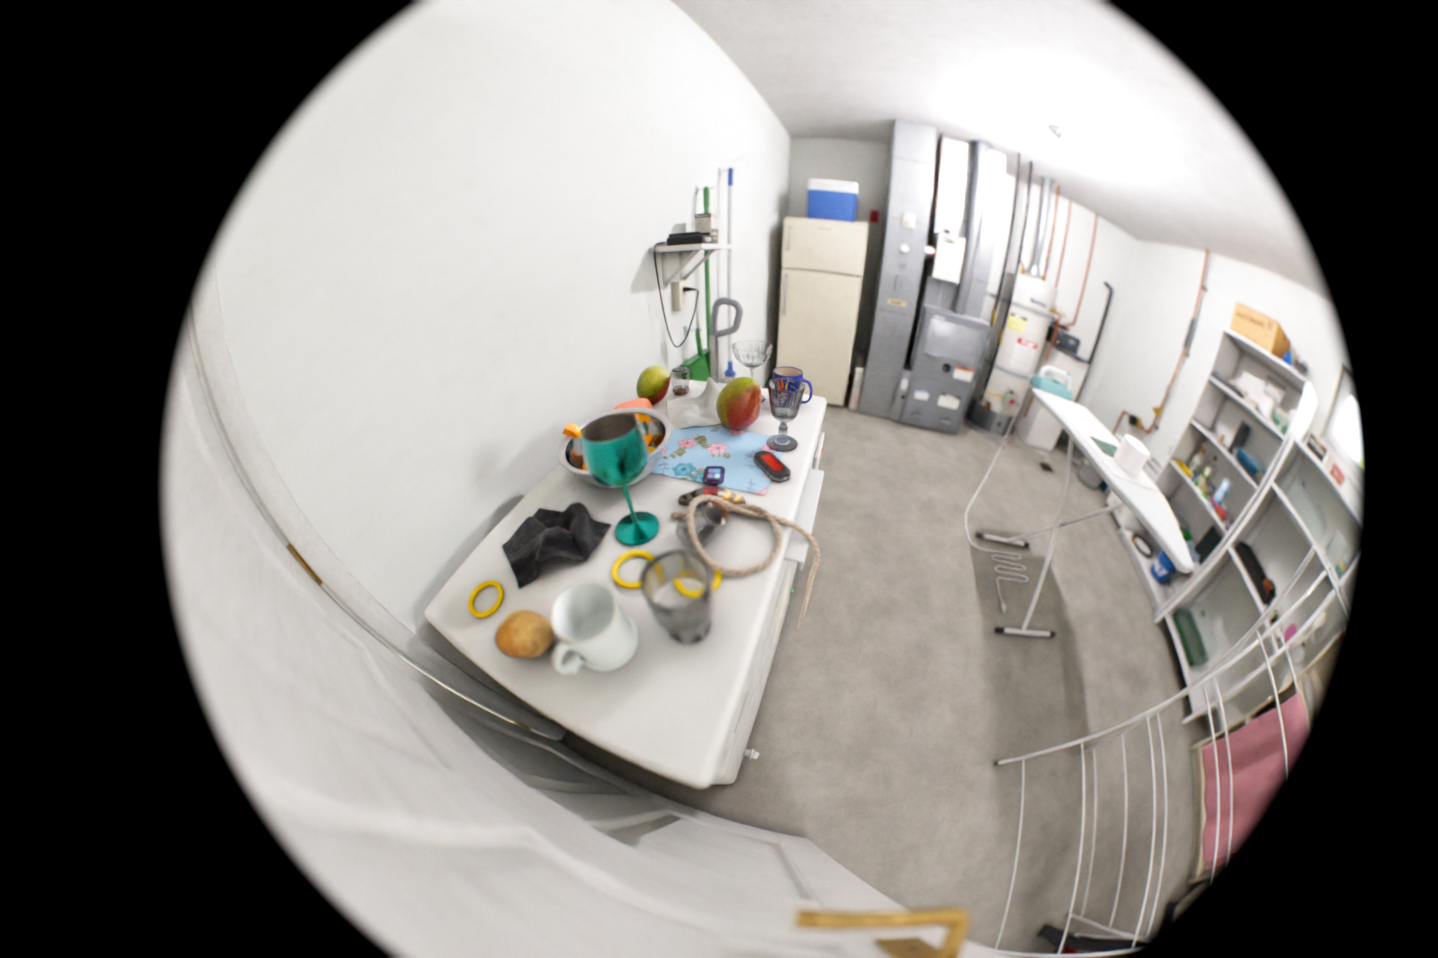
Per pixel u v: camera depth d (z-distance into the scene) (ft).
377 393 0.975
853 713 3.338
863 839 2.127
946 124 3.584
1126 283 5.135
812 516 2.058
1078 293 6.244
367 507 1.010
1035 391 4.040
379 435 1.042
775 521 1.866
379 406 1.007
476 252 1.279
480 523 1.899
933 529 5.720
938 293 6.964
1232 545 1.851
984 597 4.533
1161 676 2.563
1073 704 2.865
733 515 1.967
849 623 4.317
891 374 8.180
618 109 1.587
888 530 5.696
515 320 1.811
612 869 0.506
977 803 2.211
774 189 6.220
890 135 4.996
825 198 6.068
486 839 0.328
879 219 7.237
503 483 2.076
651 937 0.232
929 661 3.802
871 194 6.804
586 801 1.134
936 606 4.472
